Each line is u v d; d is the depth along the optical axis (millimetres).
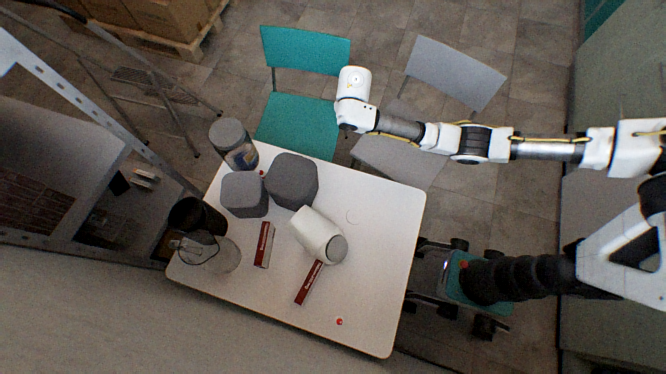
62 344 292
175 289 892
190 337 465
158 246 1292
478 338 1507
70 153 877
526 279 862
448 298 1219
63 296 443
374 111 645
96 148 883
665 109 1269
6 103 947
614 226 609
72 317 372
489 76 1174
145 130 1794
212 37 2312
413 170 1374
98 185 840
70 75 2172
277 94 1541
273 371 443
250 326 730
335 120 1483
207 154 1918
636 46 1543
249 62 2214
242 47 2271
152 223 1176
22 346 262
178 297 776
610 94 1623
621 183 1361
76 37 2317
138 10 1935
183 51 2116
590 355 1306
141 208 1200
